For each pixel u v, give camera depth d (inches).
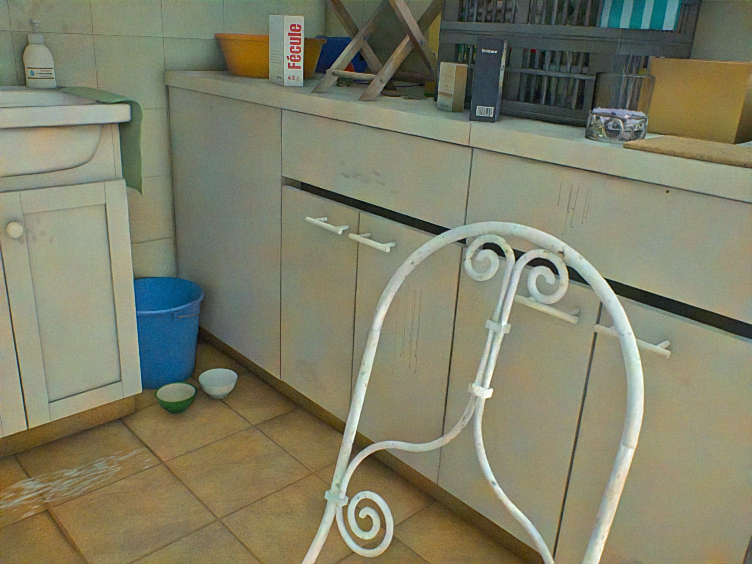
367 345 30.81
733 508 37.94
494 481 26.39
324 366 64.98
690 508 39.87
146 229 80.55
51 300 59.53
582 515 45.83
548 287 44.09
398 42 80.57
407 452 58.33
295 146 61.21
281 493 60.29
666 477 40.61
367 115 52.72
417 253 29.06
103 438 66.61
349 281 59.42
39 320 59.31
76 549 52.64
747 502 37.29
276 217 65.83
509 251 26.23
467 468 53.21
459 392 52.14
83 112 54.70
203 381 75.38
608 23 41.46
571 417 44.85
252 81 68.09
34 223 56.61
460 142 46.43
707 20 55.12
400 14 54.38
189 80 71.88
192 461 63.95
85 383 64.12
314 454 66.08
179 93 75.01
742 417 36.54
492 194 45.90
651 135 44.61
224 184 71.85
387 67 56.15
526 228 25.71
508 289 26.18
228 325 77.65
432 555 54.15
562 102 47.02
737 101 41.48
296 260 64.81
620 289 42.64
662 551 41.85
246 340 75.25
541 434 47.02
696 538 39.98
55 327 60.50
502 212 45.59
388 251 52.71
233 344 77.70
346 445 31.52
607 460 43.46
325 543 54.73
